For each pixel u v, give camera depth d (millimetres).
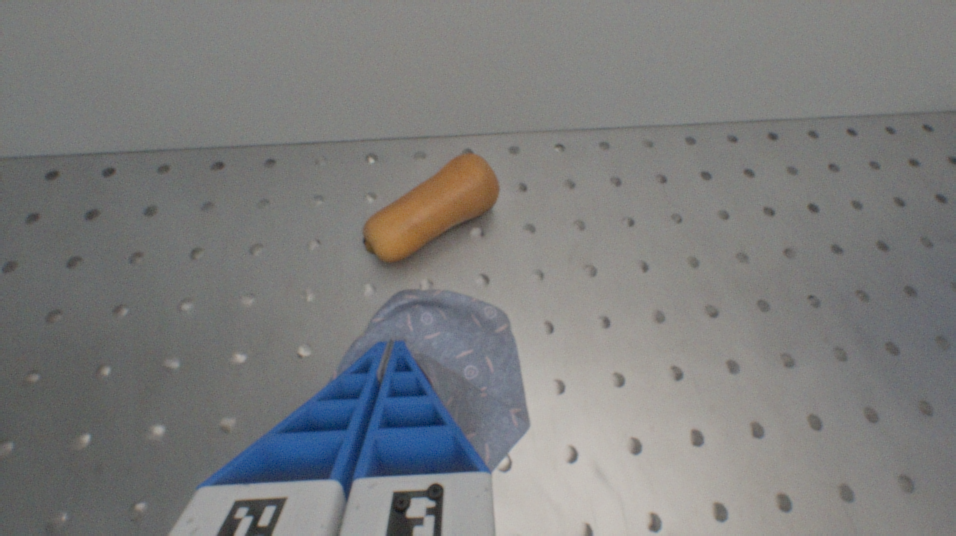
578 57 340
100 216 349
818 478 285
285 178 377
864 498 281
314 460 117
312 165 385
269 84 330
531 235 363
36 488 258
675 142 423
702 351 322
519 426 278
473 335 314
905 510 279
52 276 322
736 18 322
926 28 353
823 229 383
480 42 316
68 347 298
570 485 275
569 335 323
